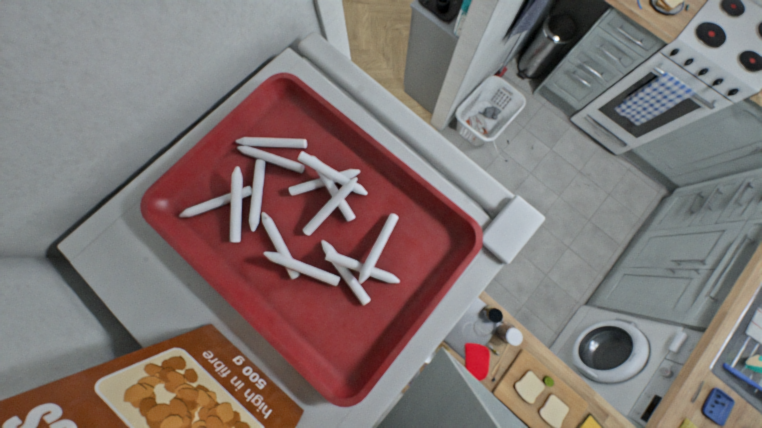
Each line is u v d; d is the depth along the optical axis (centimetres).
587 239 215.3
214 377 28.8
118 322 41.6
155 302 36.7
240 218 37.5
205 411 24.8
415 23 169.0
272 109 42.1
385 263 37.6
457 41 155.4
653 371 130.8
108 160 38.3
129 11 29.1
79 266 37.5
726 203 163.0
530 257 212.0
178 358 27.7
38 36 25.5
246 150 39.3
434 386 52.7
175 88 38.4
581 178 225.4
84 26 27.3
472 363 112.1
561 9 221.7
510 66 245.9
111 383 21.3
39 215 36.3
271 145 39.9
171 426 21.6
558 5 221.0
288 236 38.2
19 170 31.4
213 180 39.7
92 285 37.0
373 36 250.7
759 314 117.3
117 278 37.2
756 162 164.1
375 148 38.5
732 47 144.7
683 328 134.1
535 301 205.5
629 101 179.6
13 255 37.3
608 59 178.4
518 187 223.4
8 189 31.8
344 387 33.4
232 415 26.4
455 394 45.0
